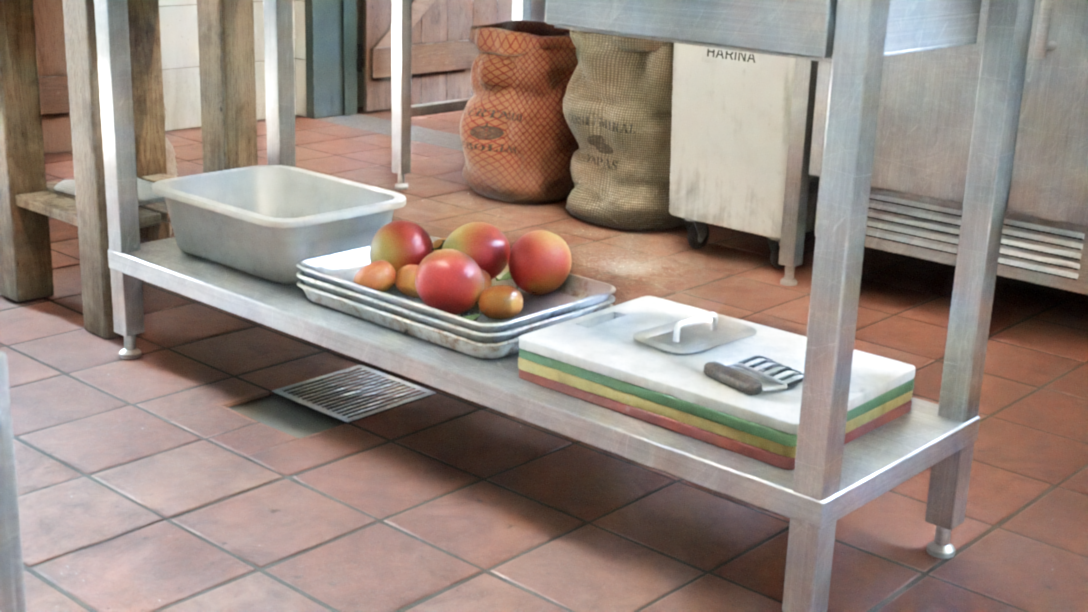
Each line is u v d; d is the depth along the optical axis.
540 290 2.224
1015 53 1.735
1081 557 1.957
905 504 2.104
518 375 1.987
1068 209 2.714
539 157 3.828
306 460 2.182
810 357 1.590
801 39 1.515
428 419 2.362
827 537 1.649
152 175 3.048
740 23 1.562
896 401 1.869
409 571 1.851
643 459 1.787
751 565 1.900
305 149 4.546
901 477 1.755
